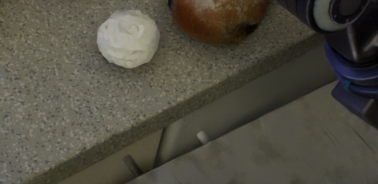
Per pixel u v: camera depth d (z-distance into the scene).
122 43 0.704
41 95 0.698
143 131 0.719
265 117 0.683
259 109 0.930
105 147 0.693
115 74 0.727
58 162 0.660
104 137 0.683
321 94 0.710
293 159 0.661
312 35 0.808
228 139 0.662
